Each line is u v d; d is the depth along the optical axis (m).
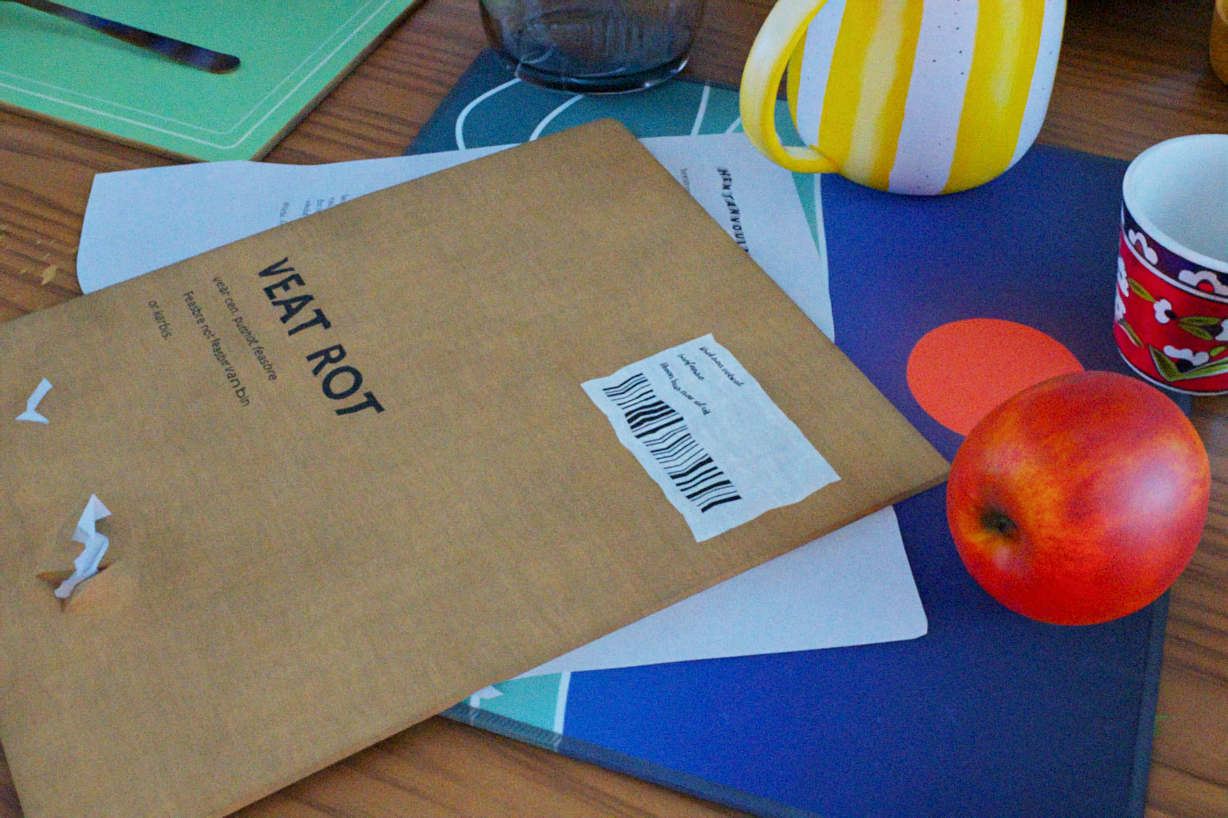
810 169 0.530
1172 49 0.623
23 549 0.430
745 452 0.452
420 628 0.407
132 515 0.432
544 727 0.390
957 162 0.522
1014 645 0.407
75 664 0.402
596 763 0.385
